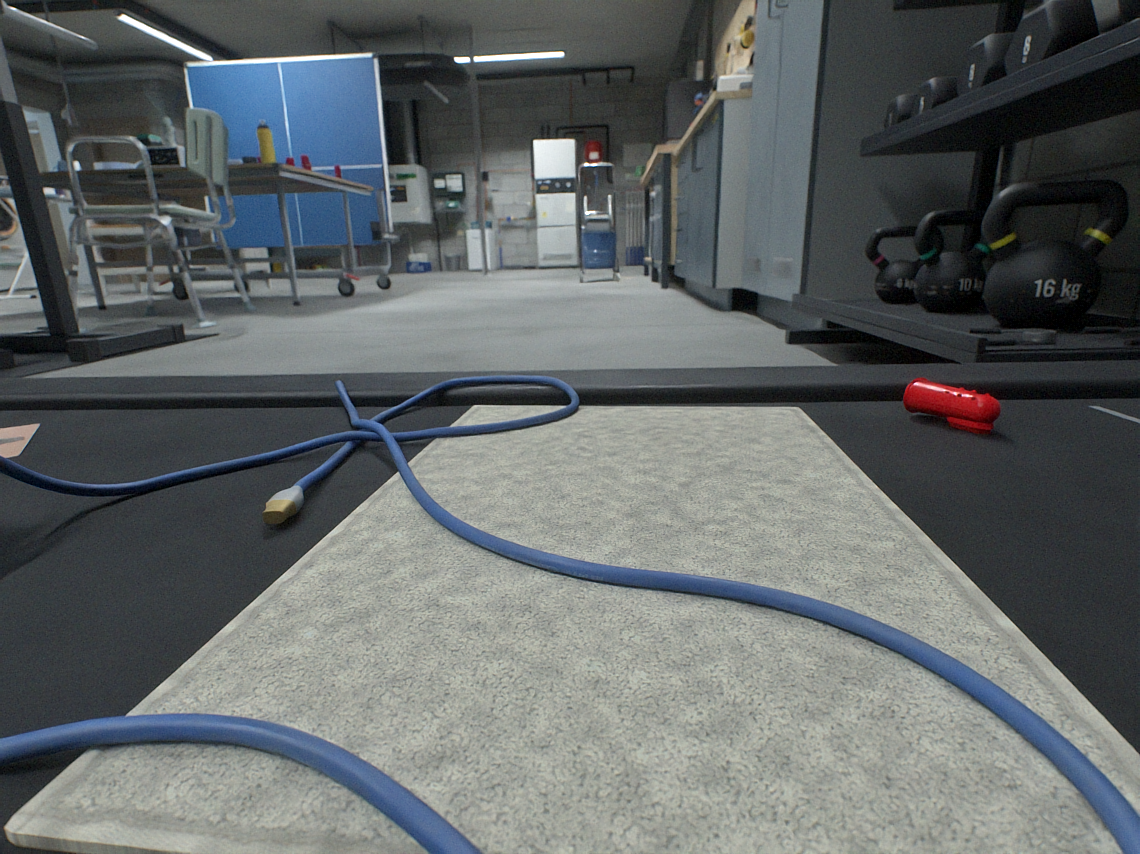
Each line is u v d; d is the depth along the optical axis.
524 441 0.401
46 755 0.162
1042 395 0.487
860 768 0.145
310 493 0.335
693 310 2.722
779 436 0.395
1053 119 1.159
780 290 1.969
